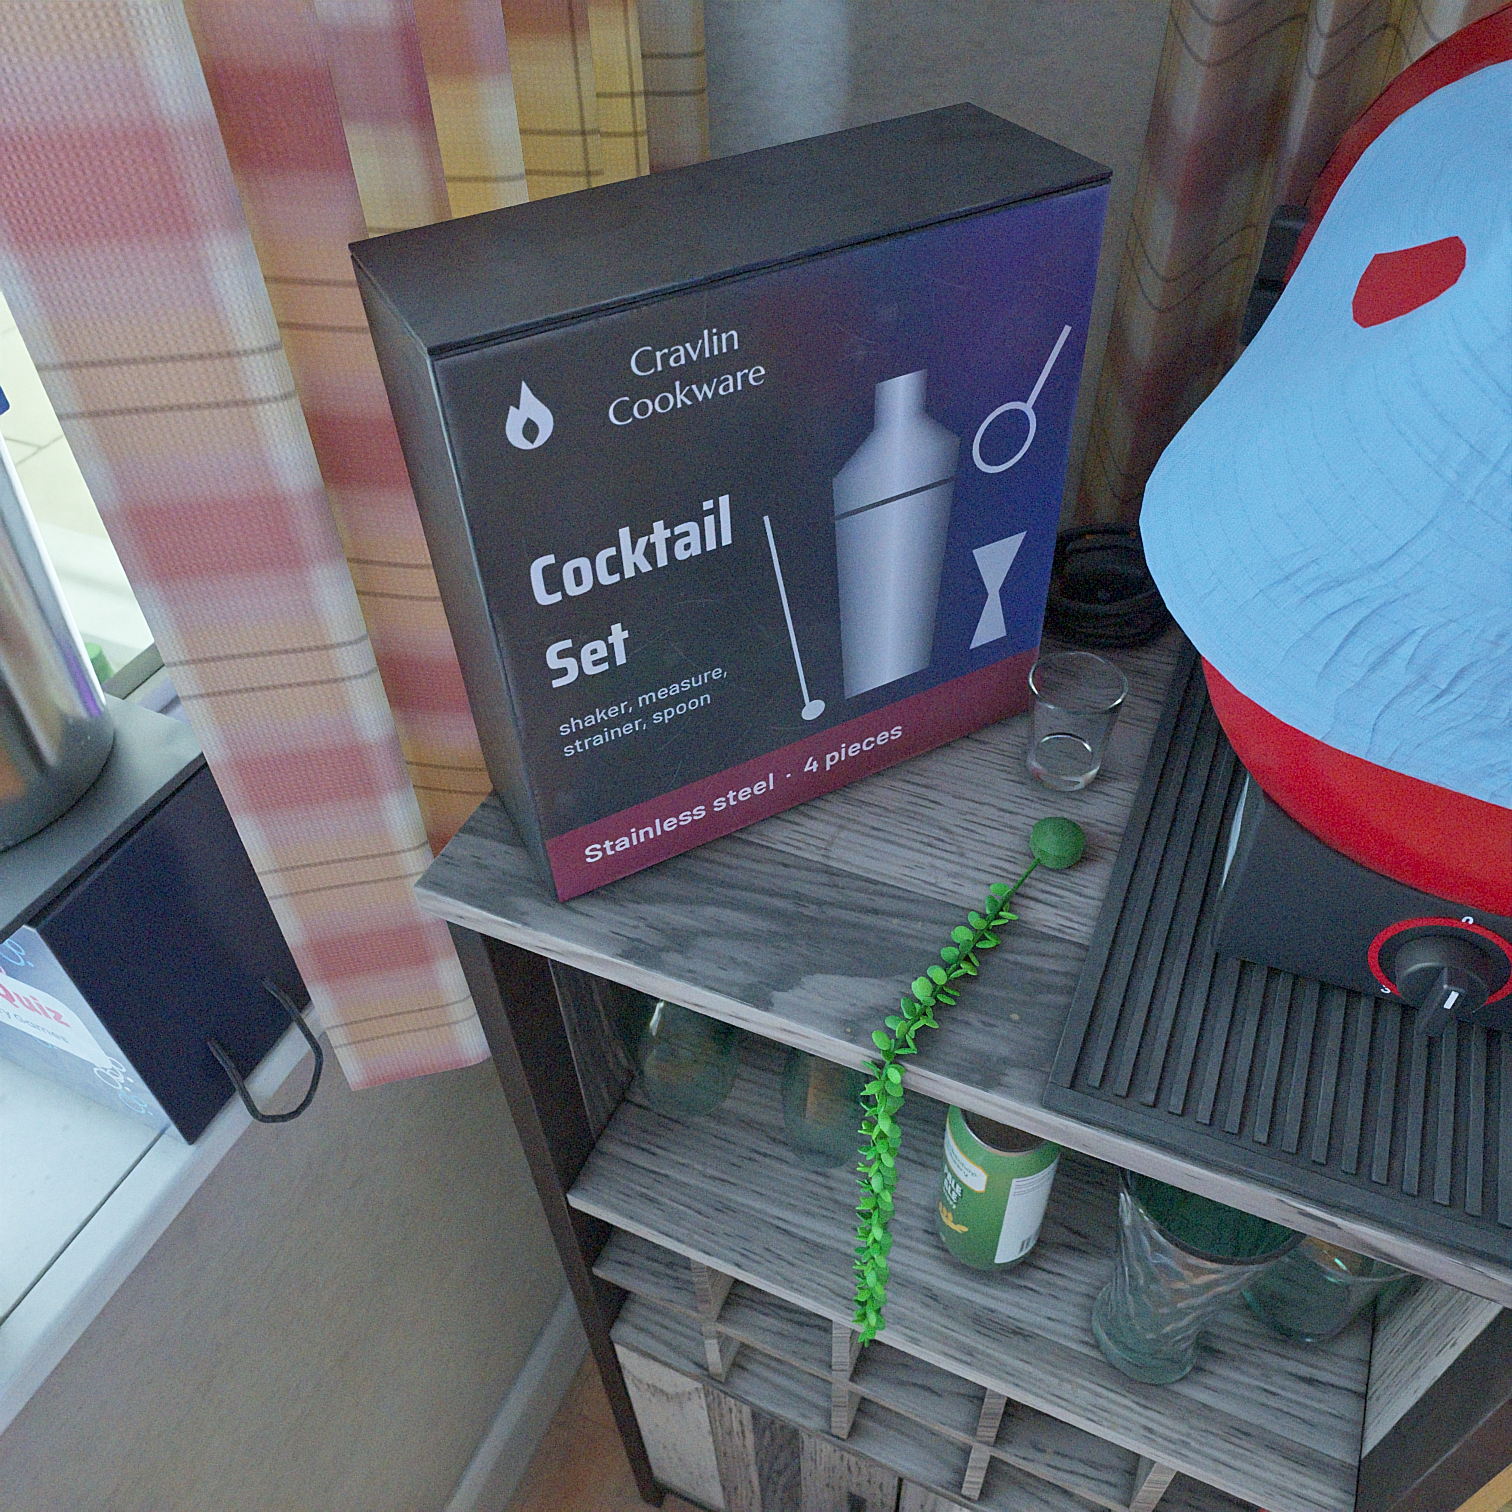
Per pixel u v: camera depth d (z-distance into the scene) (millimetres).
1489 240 366
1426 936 495
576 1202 837
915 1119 864
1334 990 544
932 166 499
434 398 418
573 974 754
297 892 658
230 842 660
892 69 852
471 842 634
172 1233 737
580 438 450
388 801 626
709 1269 834
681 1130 866
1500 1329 552
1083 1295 774
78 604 1456
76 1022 628
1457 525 331
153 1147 698
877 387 500
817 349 475
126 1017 624
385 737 599
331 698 575
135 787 610
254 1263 821
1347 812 431
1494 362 313
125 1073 652
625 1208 827
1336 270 444
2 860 579
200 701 564
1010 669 656
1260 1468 702
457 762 691
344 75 493
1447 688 362
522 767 540
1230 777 637
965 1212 737
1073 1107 508
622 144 667
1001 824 628
